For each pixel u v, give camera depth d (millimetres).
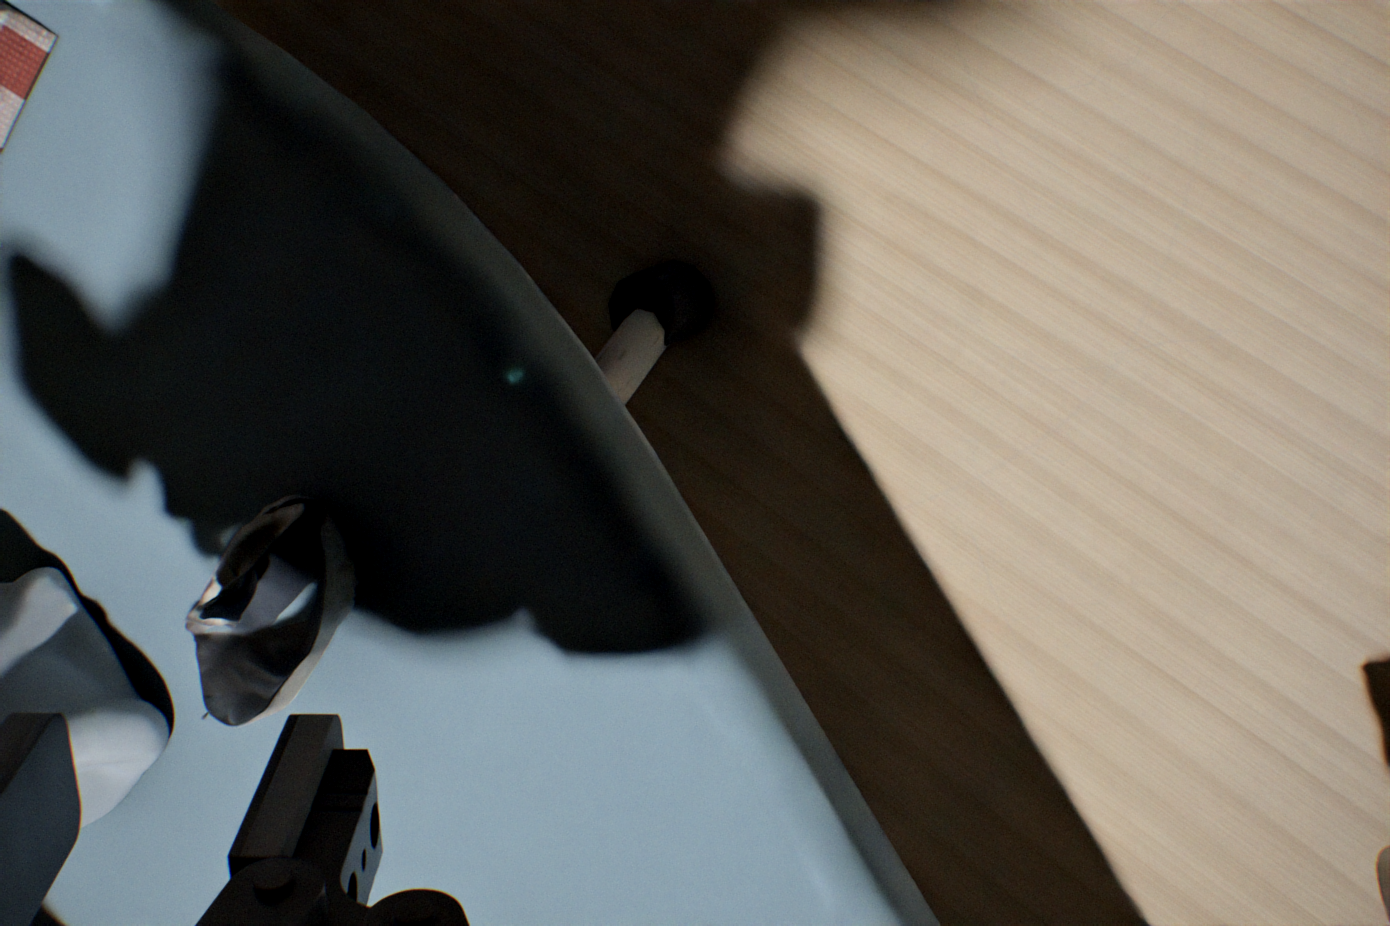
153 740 326
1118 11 300
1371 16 282
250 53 293
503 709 295
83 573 337
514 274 285
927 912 282
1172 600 322
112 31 299
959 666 347
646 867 289
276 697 290
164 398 315
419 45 371
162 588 327
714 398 358
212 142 294
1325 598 309
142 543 327
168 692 334
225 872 339
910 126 323
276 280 295
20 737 249
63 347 324
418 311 282
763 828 275
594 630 281
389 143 291
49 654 330
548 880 300
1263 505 310
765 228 343
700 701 275
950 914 362
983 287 324
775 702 277
